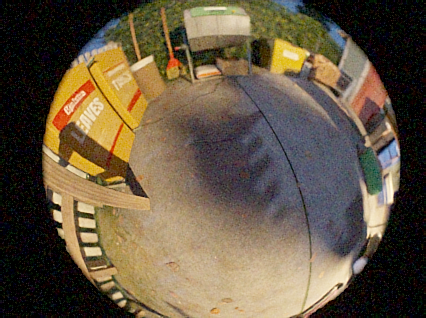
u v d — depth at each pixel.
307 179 0.417
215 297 0.176
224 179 0.453
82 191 0.084
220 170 0.472
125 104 0.477
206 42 0.563
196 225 0.372
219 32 0.435
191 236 0.349
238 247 0.321
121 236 0.306
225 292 0.196
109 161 0.353
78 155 0.139
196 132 0.578
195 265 0.282
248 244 0.323
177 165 0.495
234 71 0.905
